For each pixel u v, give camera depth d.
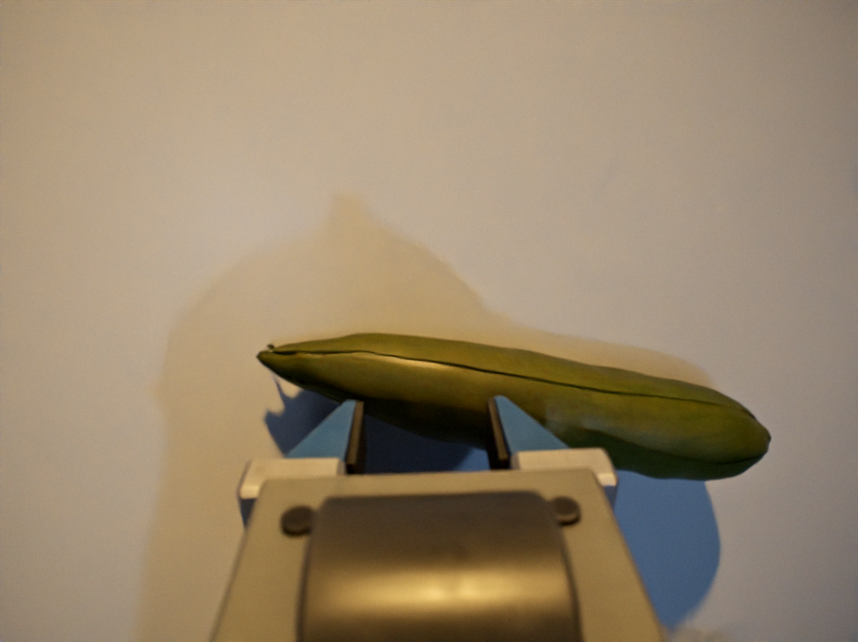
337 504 0.075
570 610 0.060
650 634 0.073
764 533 0.233
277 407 0.189
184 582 0.191
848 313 0.225
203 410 0.185
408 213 0.188
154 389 0.181
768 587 0.237
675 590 0.228
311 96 0.177
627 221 0.202
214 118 0.173
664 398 0.176
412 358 0.167
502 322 0.198
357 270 0.187
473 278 0.195
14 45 0.159
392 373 0.166
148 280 0.176
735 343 0.217
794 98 0.207
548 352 0.203
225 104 0.173
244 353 0.184
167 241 0.176
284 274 0.183
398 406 0.168
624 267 0.204
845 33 0.208
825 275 0.220
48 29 0.161
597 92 0.193
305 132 0.178
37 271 0.170
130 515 0.185
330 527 0.069
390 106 0.182
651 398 0.175
